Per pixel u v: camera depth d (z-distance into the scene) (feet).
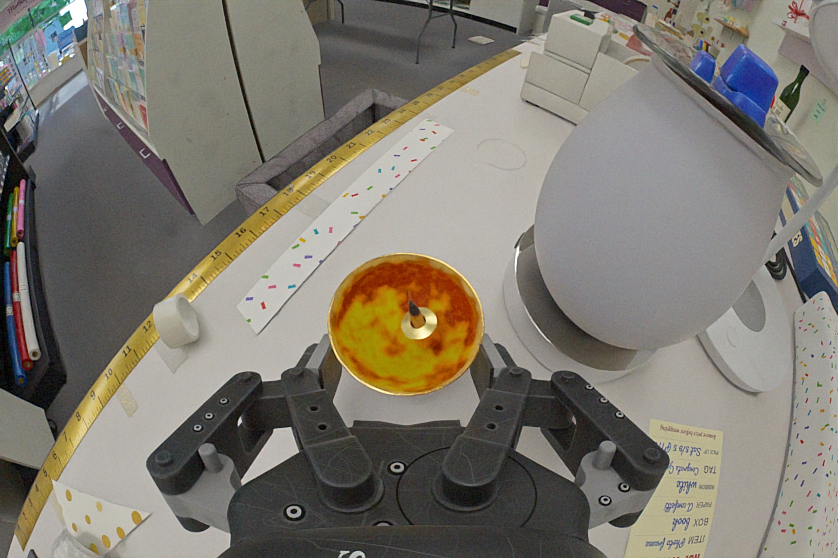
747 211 0.242
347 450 0.215
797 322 0.665
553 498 0.191
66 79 11.026
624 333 0.418
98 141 5.905
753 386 0.532
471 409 0.573
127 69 2.949
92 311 3.424
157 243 4.207
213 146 3.867
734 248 0.266
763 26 2.170
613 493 0.203
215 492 0.195
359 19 10.242
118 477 0.391
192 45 2.680
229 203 4.698
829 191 0.407
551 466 0.515
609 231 0.360
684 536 0.395
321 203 0.816
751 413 0.543
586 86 0.983
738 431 0.521
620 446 0.230
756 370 0.557
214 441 0.239
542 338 0.577
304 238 0.748
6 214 3.723
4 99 3.587
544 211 0.485
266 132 4.587
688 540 0.386
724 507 0.413
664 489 0.468
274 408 0.340
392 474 0.225
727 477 0.457
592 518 0.191
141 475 0.411
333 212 0.796
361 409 0.560
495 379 0.395
